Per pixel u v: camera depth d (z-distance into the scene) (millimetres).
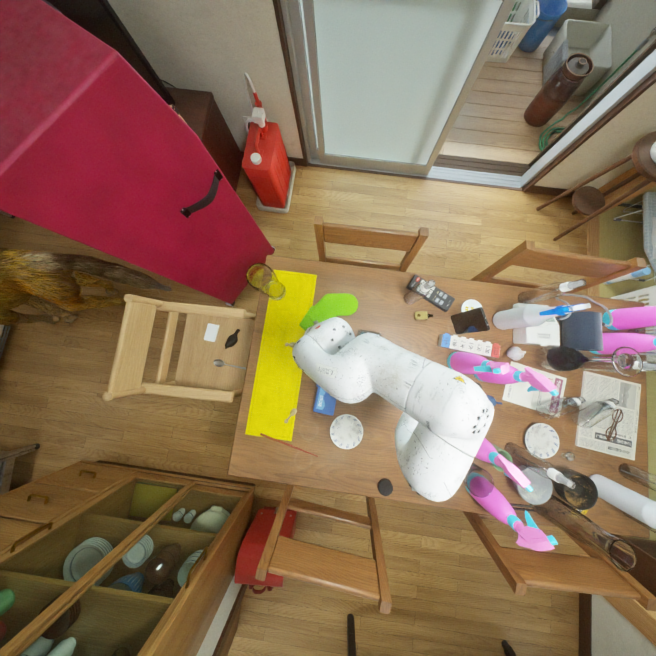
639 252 1501
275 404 724
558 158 1308
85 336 1464
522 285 850
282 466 703
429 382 224
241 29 930
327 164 1591
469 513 746
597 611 1182
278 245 1527
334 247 1522
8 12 464
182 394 756
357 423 703
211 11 890
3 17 462
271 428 716
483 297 762
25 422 1403
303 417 720
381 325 753
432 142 1336
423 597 1272
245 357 923
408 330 750
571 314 698
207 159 735
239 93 1178
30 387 1428
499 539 1304
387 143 1381
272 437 711
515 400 720
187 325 940
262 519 1210
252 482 1351
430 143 1344
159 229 744
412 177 1575
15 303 1059
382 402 724
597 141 1174
